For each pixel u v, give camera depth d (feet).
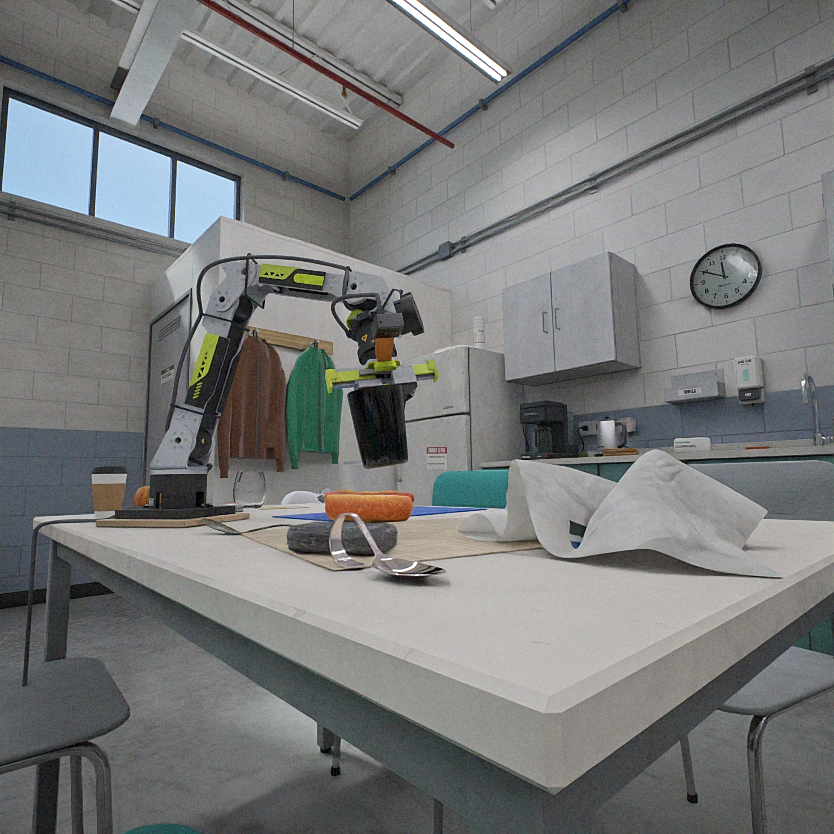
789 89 8.802
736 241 9.263
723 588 1.057
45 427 12.230
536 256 12.519
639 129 10.765
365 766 4.858
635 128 10.832
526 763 0.555
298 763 4.930
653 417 10.166
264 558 1.587
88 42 13.662
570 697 0.566
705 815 4.073
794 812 4.090
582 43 11.933
